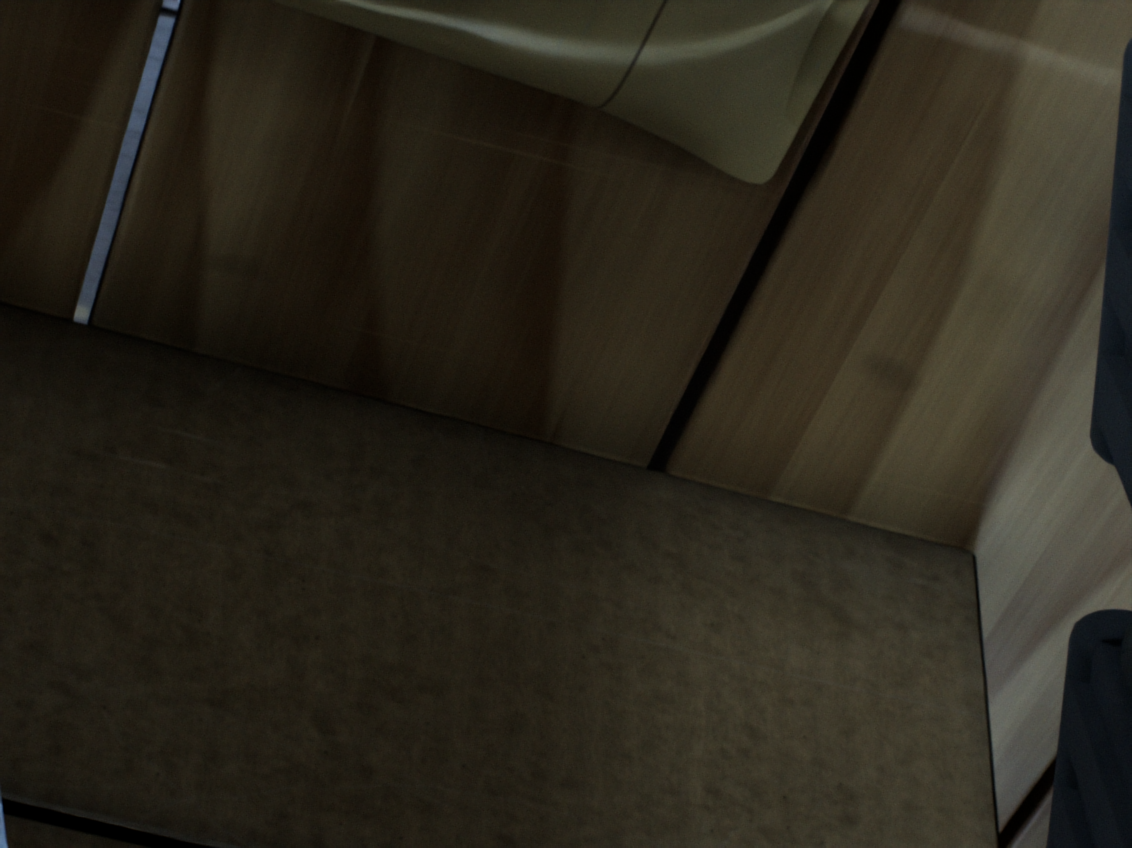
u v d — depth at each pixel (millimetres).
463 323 663
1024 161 623
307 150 627
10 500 623
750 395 676
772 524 694
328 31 604
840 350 665
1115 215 122
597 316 660
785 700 658
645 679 648
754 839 629
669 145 623
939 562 704
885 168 626
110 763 587
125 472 639
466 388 677
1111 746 127
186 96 618
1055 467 691
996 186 629
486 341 667
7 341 653
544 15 577
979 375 670
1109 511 701
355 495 656
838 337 662
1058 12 594
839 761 651
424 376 675
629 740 635
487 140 624
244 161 630
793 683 662
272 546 638
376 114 620
